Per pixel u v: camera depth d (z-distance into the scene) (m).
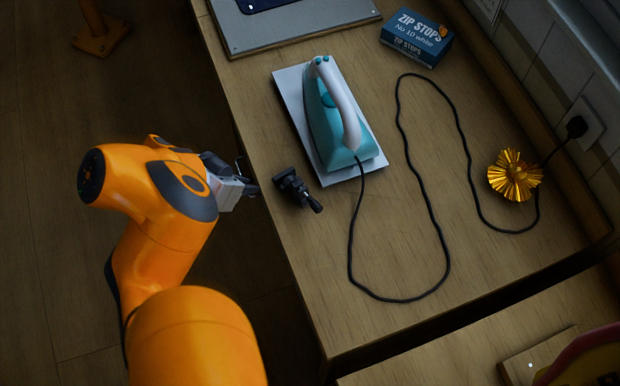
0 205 2.025
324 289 0.983
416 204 1.063
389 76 1.211
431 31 1.213
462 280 0.990
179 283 0.645
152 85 2.296
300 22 1.262
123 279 0.605
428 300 0.973
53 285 1.875
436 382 0.903
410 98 1.183
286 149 1.120
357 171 1.074
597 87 0.890
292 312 1.843
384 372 0.912
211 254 1.939
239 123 1.150
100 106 2.246
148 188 0.594
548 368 0.793
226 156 2.129
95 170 0.592
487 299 1.493
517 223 1.044
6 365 1.728
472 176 1.093
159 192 0.591
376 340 0.945
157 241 0.593
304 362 1.763
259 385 0.370
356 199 1.068
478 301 1.561
